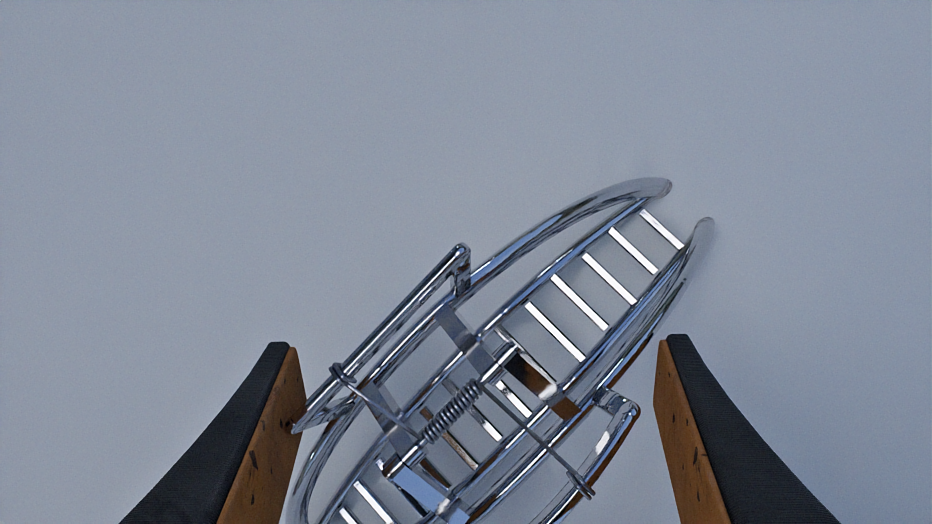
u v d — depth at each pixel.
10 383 0.186
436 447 0.162
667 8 0.160
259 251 0.175
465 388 0.116
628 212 0.150
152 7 0.187
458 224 0.166
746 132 0.154
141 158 0.184
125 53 0.188
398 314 0.115
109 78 0.188
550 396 0.117
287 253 0.174
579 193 0.160
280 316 0.172
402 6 0.173
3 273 0.190
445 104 0.169
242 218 0.177
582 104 0.162
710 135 0.156
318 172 0.174
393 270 0.168
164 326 0.179
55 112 0.191
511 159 0.164
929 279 0.145
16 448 0.184
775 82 0.154
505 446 0.141
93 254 0.185
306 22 0.178
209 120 0.181
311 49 0.177
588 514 0.154
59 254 0.187
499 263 0.126
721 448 0.099
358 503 0.165
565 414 0.118
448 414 0.116
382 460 0.150
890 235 0.147
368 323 0.168
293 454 0.123
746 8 0.157
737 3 0.157
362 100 0.173
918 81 0.148
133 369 0.179
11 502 0.183
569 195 0.161
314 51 0.177
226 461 0.101
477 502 0.121
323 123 0.175
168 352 0.178
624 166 0.159
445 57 0.170
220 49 0.182
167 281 0.179
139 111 0.185
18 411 0.185
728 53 0.157
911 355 0.144
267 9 0.181
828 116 0.151
